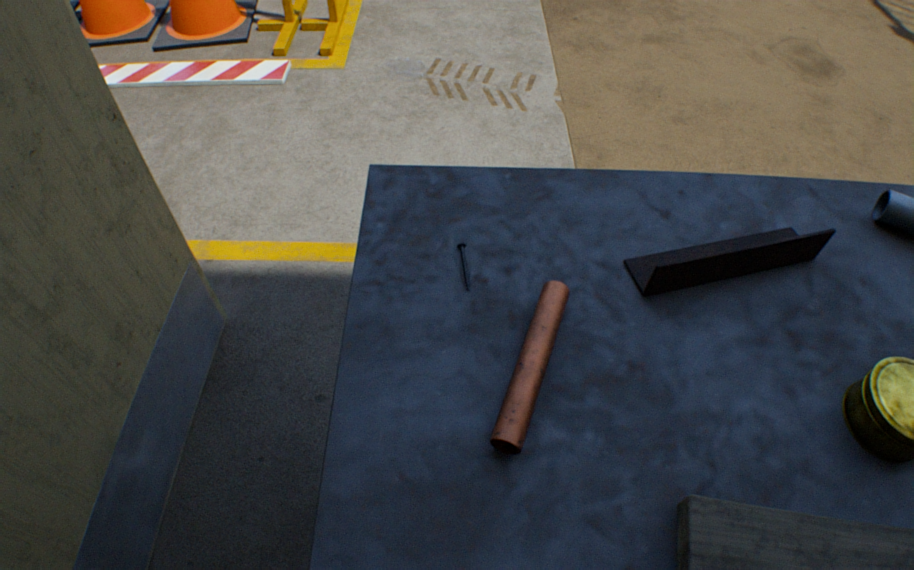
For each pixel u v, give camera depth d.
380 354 0.410
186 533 0.890
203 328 1.036
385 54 1.829
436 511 0.342
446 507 0.343
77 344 0.671
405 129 1.577
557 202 0.516
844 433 0.377
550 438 0.373
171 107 1.630
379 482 0.352
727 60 1.882
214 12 1.834
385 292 0.446
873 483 0.353
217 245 1.286
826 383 0.402
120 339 0.768
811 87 1.803
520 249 0.479
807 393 0.397
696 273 0.441
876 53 2.004
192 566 0.858
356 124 1.586
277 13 2.008
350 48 1.850
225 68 1.734
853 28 2.129
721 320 0.437
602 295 0.450
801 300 0.451
